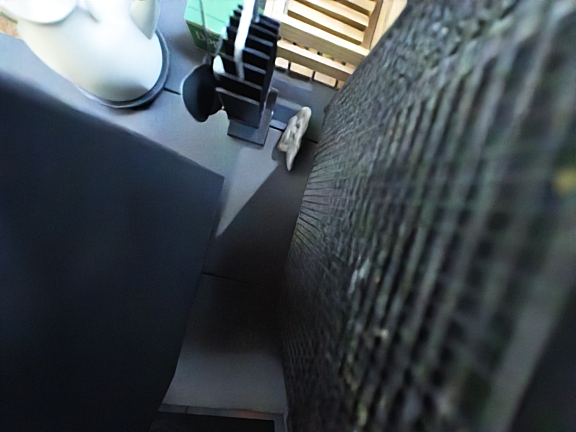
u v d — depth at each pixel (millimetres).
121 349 138
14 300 61
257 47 202
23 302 63
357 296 150
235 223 391
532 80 75
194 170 185
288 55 324
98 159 77
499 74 87
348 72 329
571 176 58
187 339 411
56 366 84
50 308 74
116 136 82
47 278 69
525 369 59
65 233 71
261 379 450
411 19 164
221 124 362
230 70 212
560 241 57
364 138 198
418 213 237
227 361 431
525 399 121
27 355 70
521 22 84
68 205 70
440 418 78
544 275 59
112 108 334
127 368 157
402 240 120
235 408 451
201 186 220
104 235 91
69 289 80
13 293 60
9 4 197
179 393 426
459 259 84
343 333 155
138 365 178
